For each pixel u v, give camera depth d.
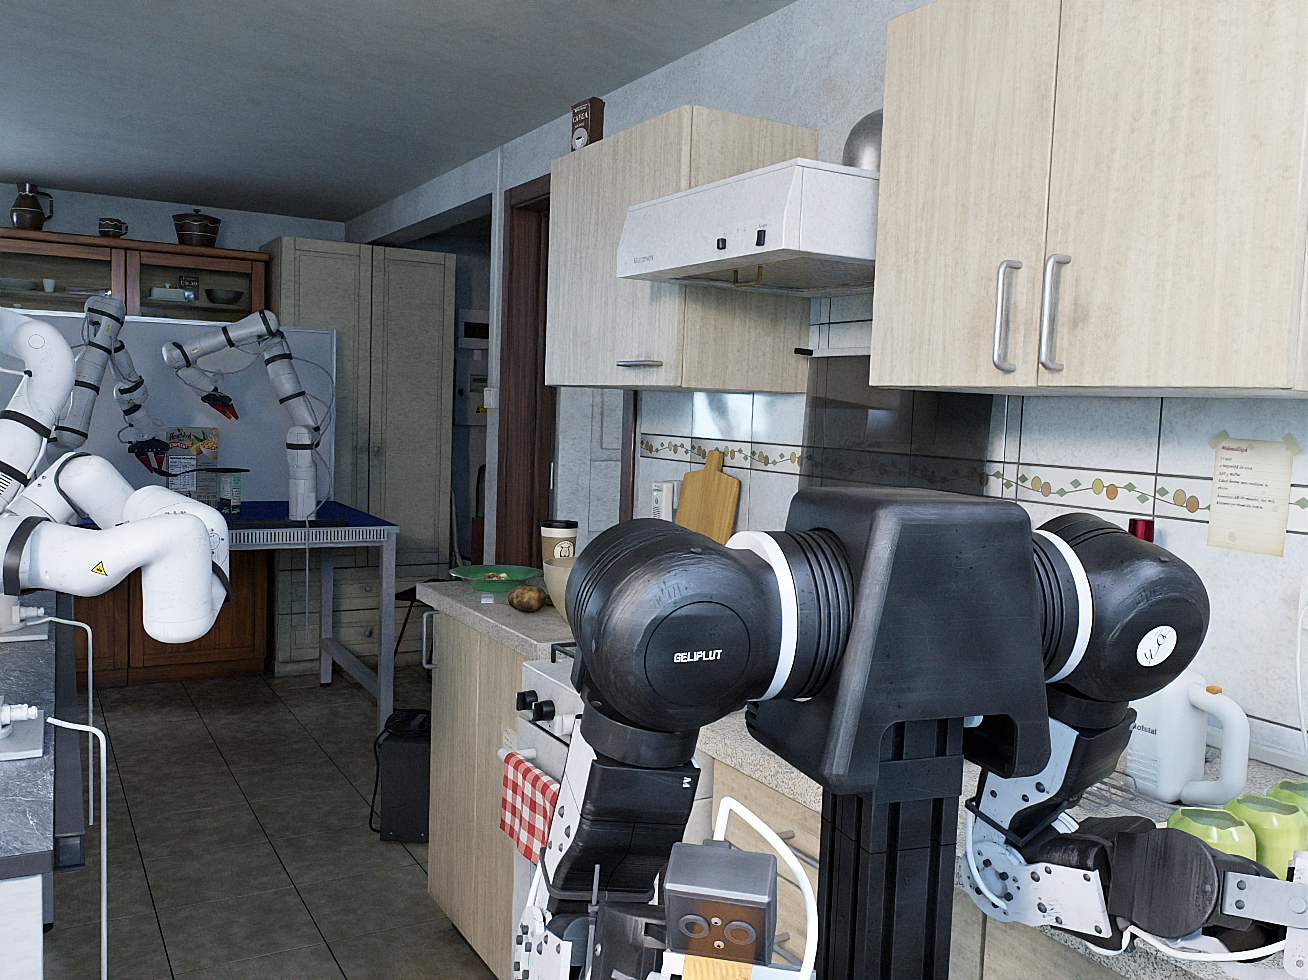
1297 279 1.083
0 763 1.391
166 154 3.973
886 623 0.598
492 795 2.275
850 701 0.598
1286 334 1.085
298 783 3.637
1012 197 1.381
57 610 2.364
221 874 2.931
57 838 1.193
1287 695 1.405
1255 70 1.110
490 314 3.749
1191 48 1.170
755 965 0.461
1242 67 1.121
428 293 5.127
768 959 0.435
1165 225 1.198
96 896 2.778
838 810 0.679
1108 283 1.261
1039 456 1.743
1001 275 1.352
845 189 1.592
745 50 2.432
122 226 4.905
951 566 0.609
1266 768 1.398
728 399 2.501
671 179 2.096
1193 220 1.169
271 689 4.778
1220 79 1.142
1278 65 1.089
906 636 0.603
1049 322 1.296
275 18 2.489
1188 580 0.670
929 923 0.672
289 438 3.795
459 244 5.694
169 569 1.384
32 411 2.033
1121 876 0.701
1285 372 1.087
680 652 0.567
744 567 0.584
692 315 2.099
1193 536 1.516
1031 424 1.756
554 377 2.559
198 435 4.294
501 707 2.228
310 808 3.421
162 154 3.975
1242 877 0.642
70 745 1.480
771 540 0.619
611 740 0.601
